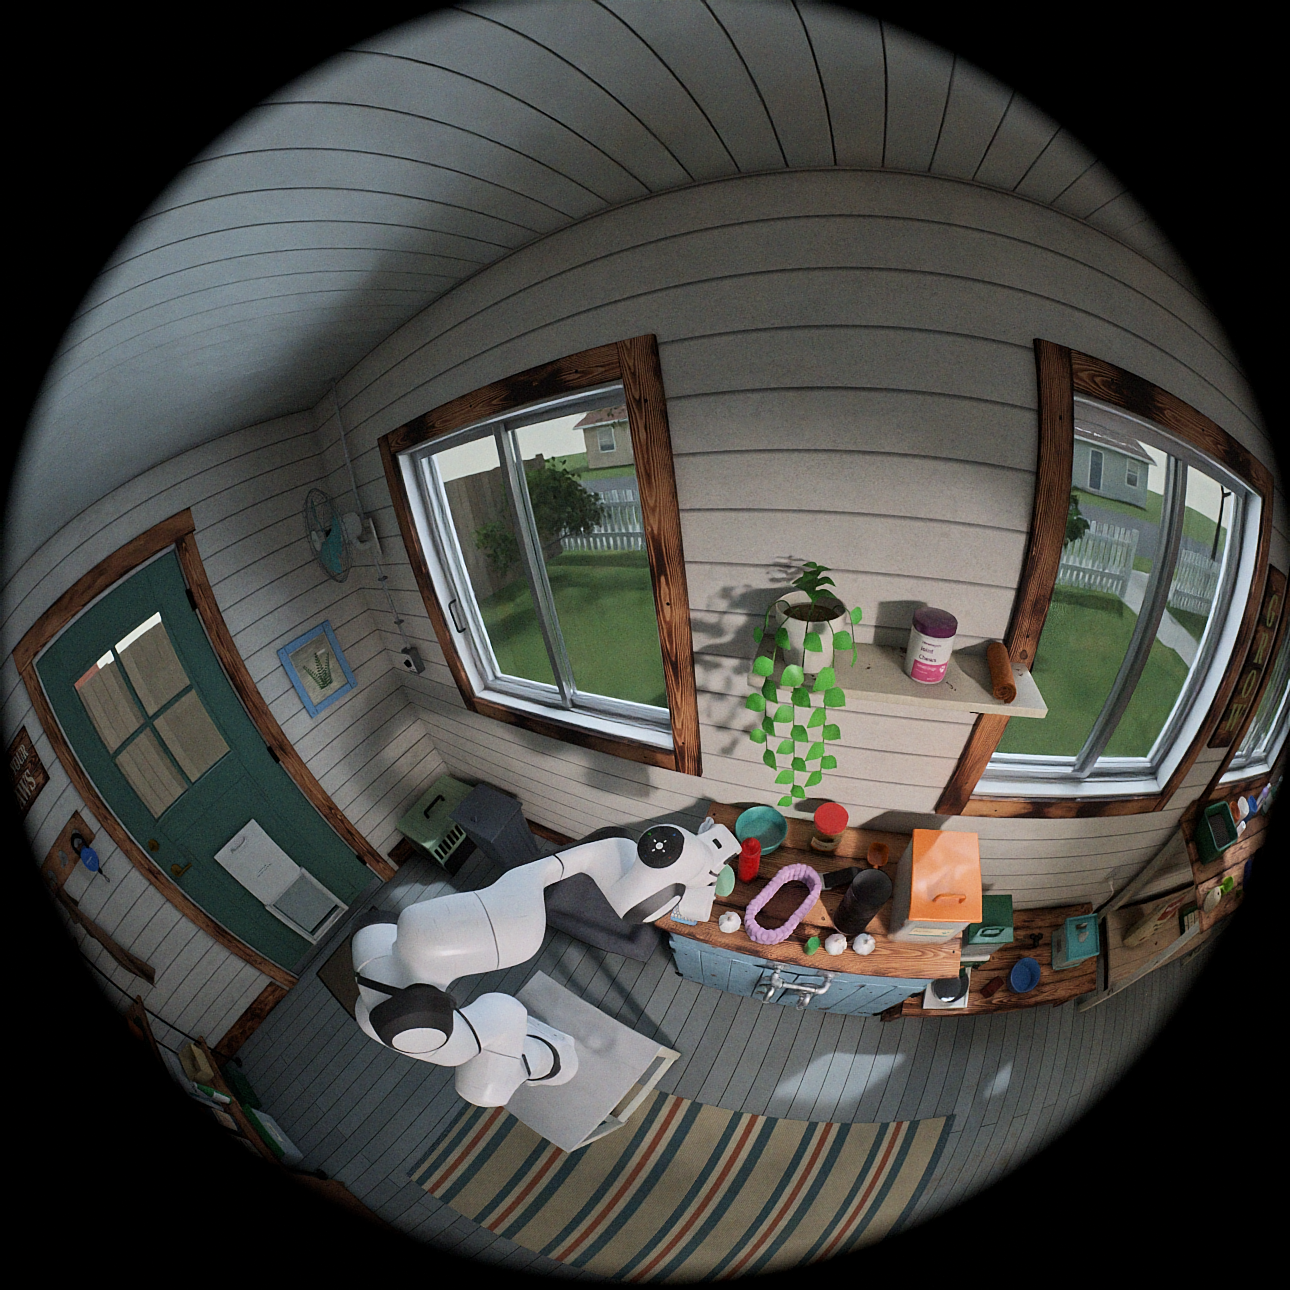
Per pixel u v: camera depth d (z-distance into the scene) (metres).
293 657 1.315
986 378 0.417
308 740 1.385
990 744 0.691
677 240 0.510
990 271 0.300
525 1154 0.487
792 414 0.616
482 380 0.829
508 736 1.583
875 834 0.973
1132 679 0.471
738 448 0.690
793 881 0.913
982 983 0.686
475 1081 0.318
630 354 0.656
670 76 0.132
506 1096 0.320
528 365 0.765
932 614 0.598
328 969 1.121
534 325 0.707
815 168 0.324
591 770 1.427
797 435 0.631
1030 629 0.551
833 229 0.395
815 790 1.013
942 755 0.785
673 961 1.336
